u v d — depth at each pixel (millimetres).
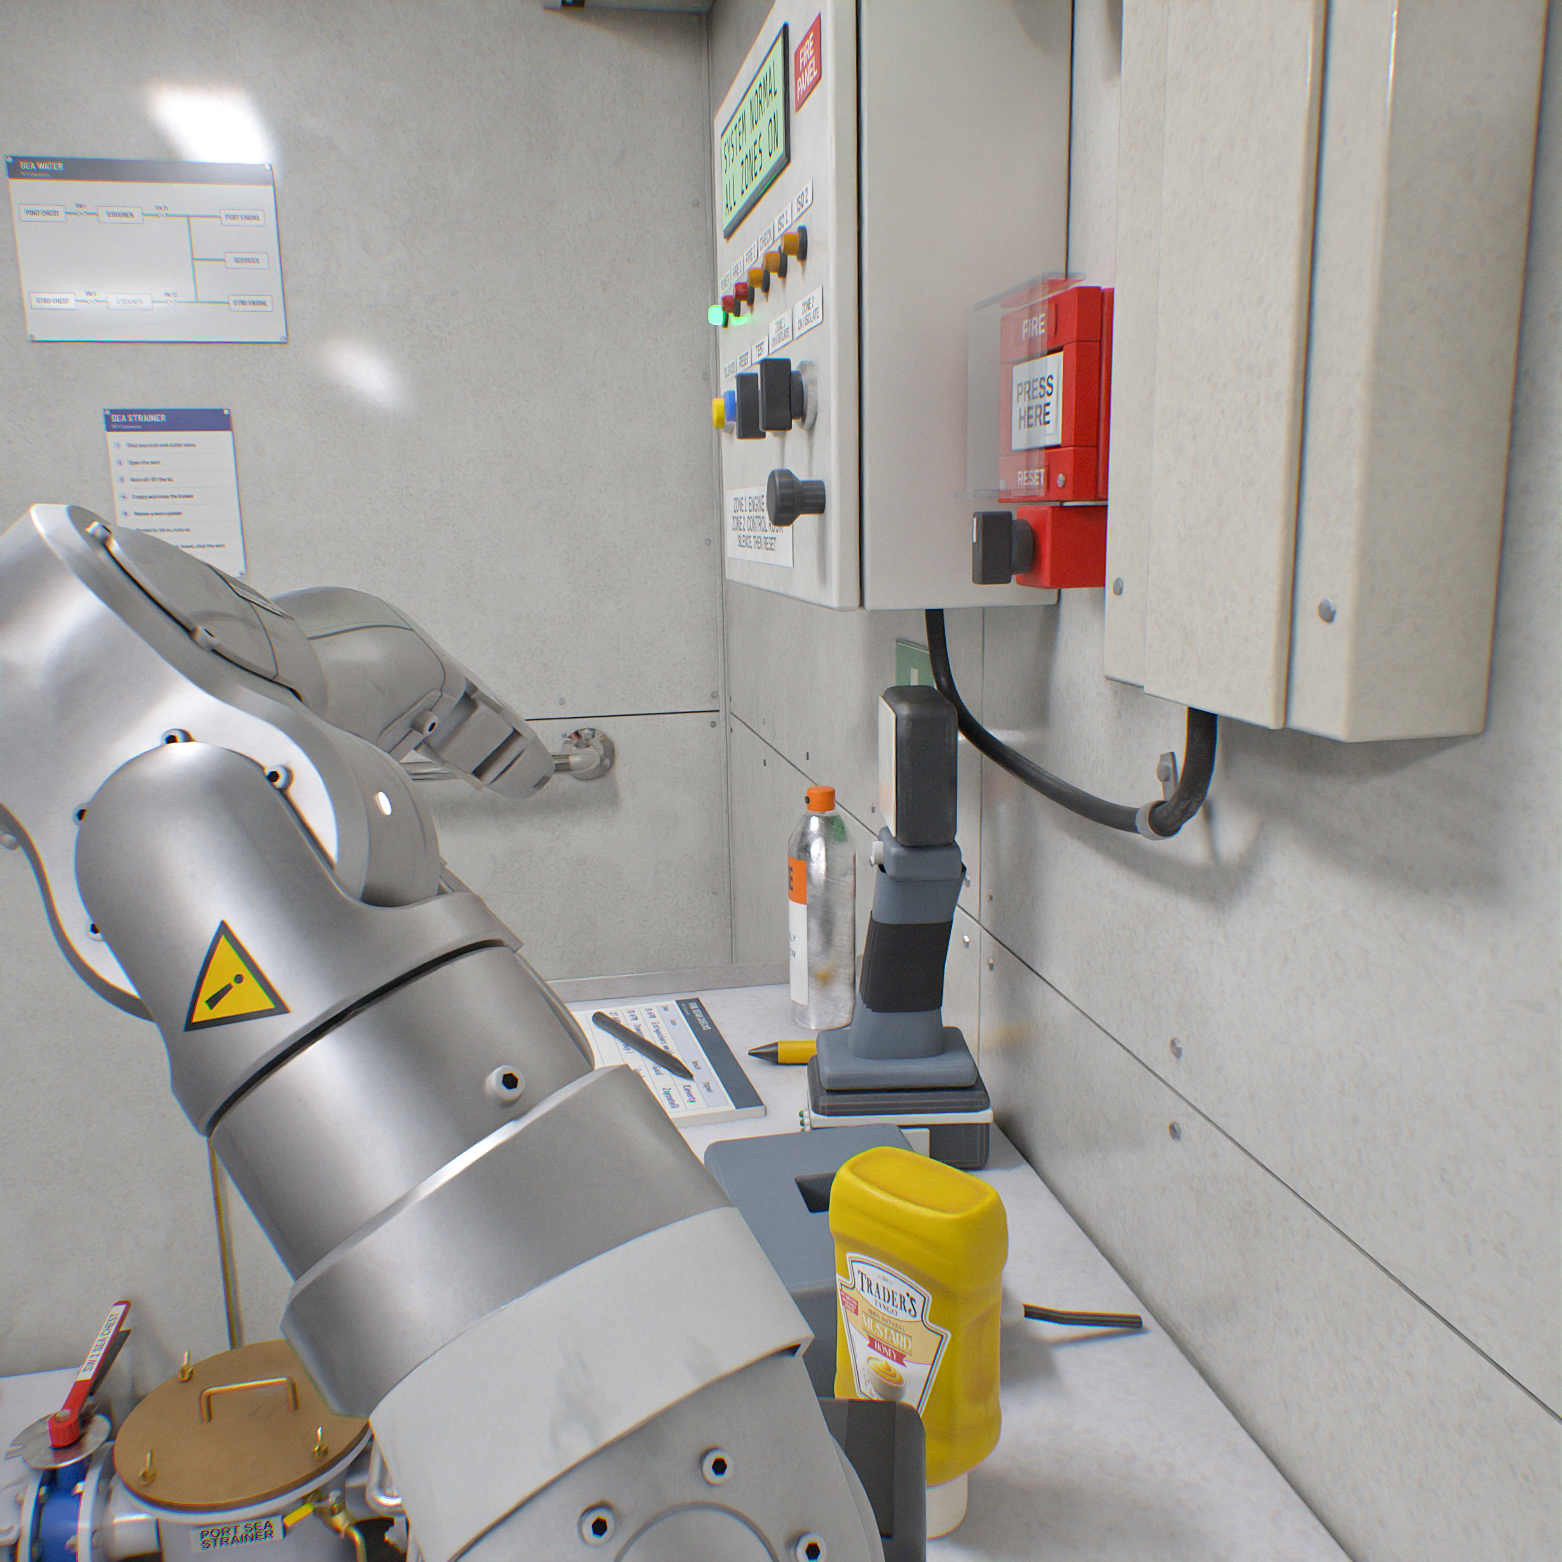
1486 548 408
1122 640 555
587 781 1901
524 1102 210
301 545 1764
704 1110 893
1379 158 379
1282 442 423
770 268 783
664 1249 202
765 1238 631
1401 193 380
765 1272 209
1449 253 387
